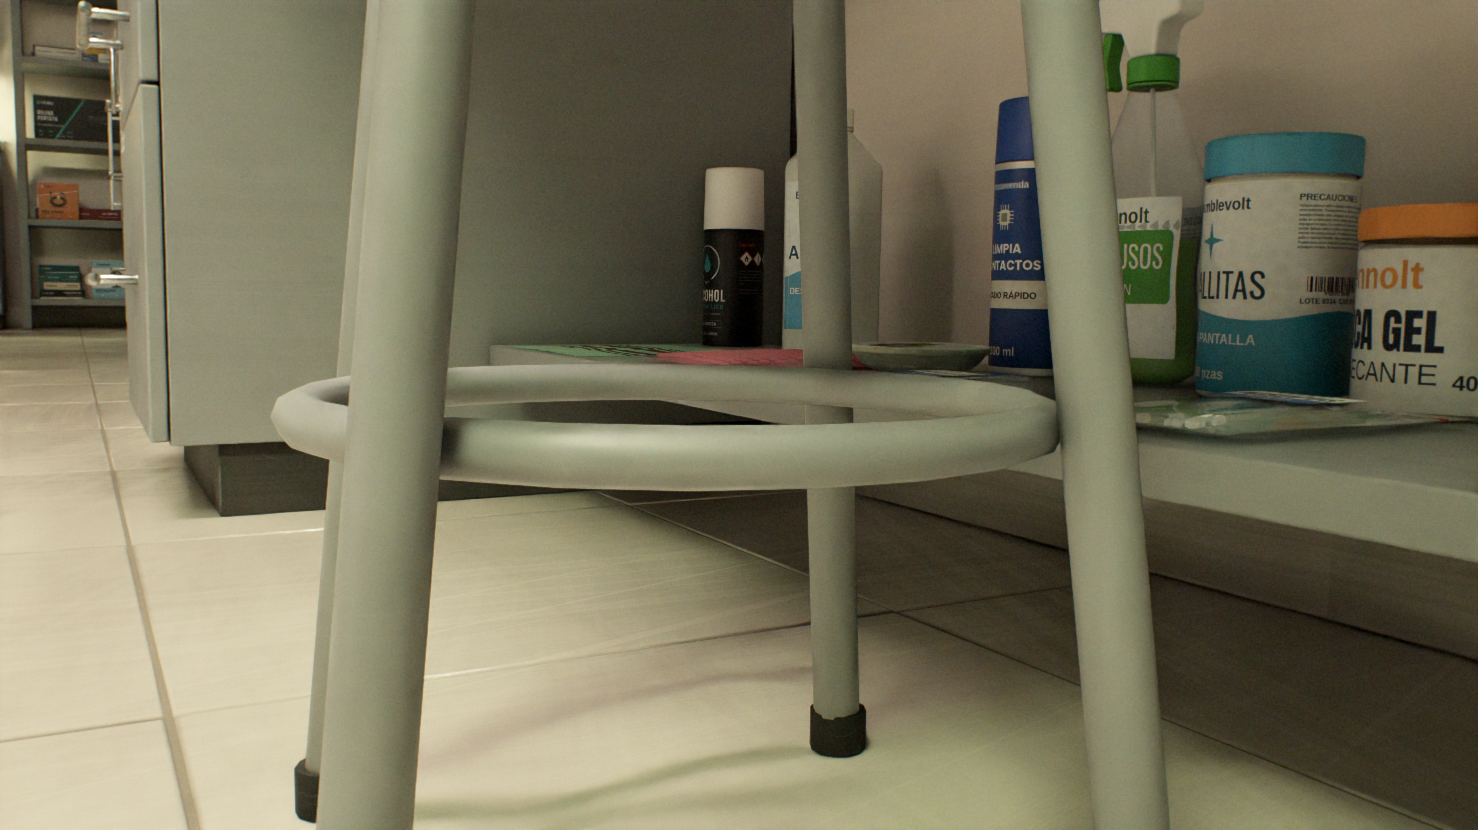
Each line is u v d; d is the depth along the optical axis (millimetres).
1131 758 342
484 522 1112
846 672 554
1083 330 338
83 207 5762
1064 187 338
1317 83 817
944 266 1172
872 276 1091
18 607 794
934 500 1179
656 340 1306
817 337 521
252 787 515
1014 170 855
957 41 1144
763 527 1110
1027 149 848
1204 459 449
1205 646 750
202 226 1072
